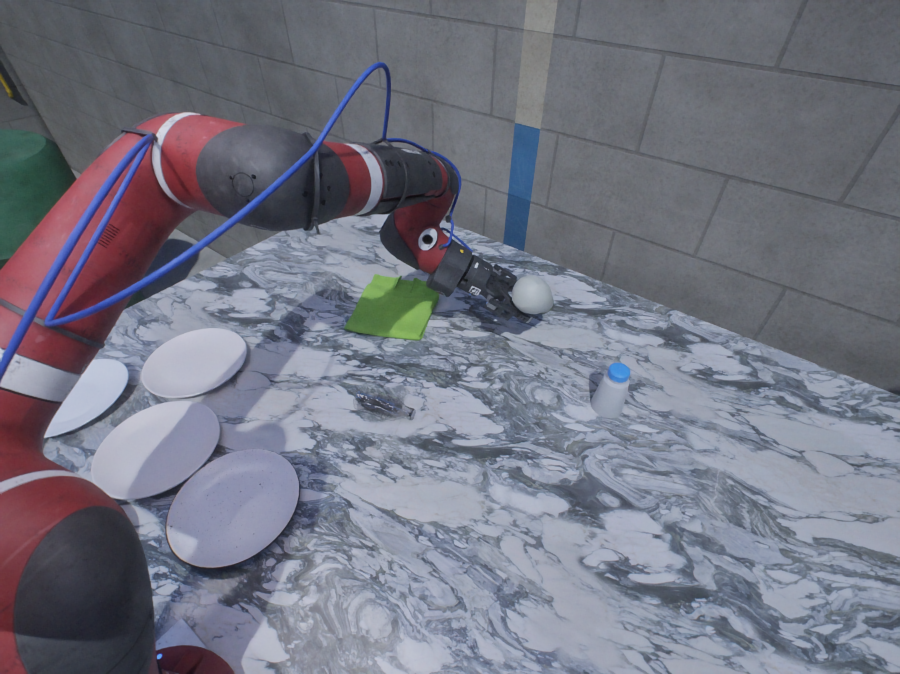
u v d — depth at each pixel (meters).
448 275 0.899
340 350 1.020
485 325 1.091
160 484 0.767
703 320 1.182
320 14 1.383
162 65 2.063
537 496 0.776
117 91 2.470
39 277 0.438
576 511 0.758
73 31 2.395
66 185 1.847
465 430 0.871
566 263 1.339
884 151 0.811
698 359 1.022
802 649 0.623
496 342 1.049
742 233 1.017
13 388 0.424
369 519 0.741
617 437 0.866
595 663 0.606
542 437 0.863
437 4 1.149
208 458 0.797
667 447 0.852
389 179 0.597
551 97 1.105
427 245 0.865
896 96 0.766
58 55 2.669
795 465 0.830
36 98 3.293
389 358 1.005
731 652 0.619
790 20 0.792
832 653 0.621
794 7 0.781
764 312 1.081
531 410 0.909
